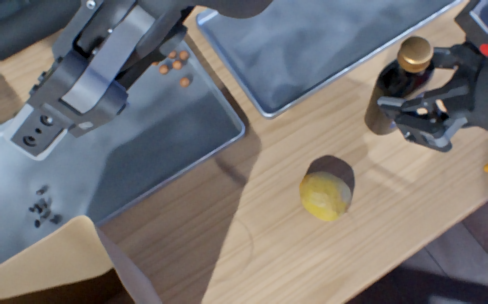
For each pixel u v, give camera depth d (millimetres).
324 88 699
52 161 670
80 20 224
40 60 727
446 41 720
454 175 652
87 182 659
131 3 195
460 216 634
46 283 477
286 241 628
